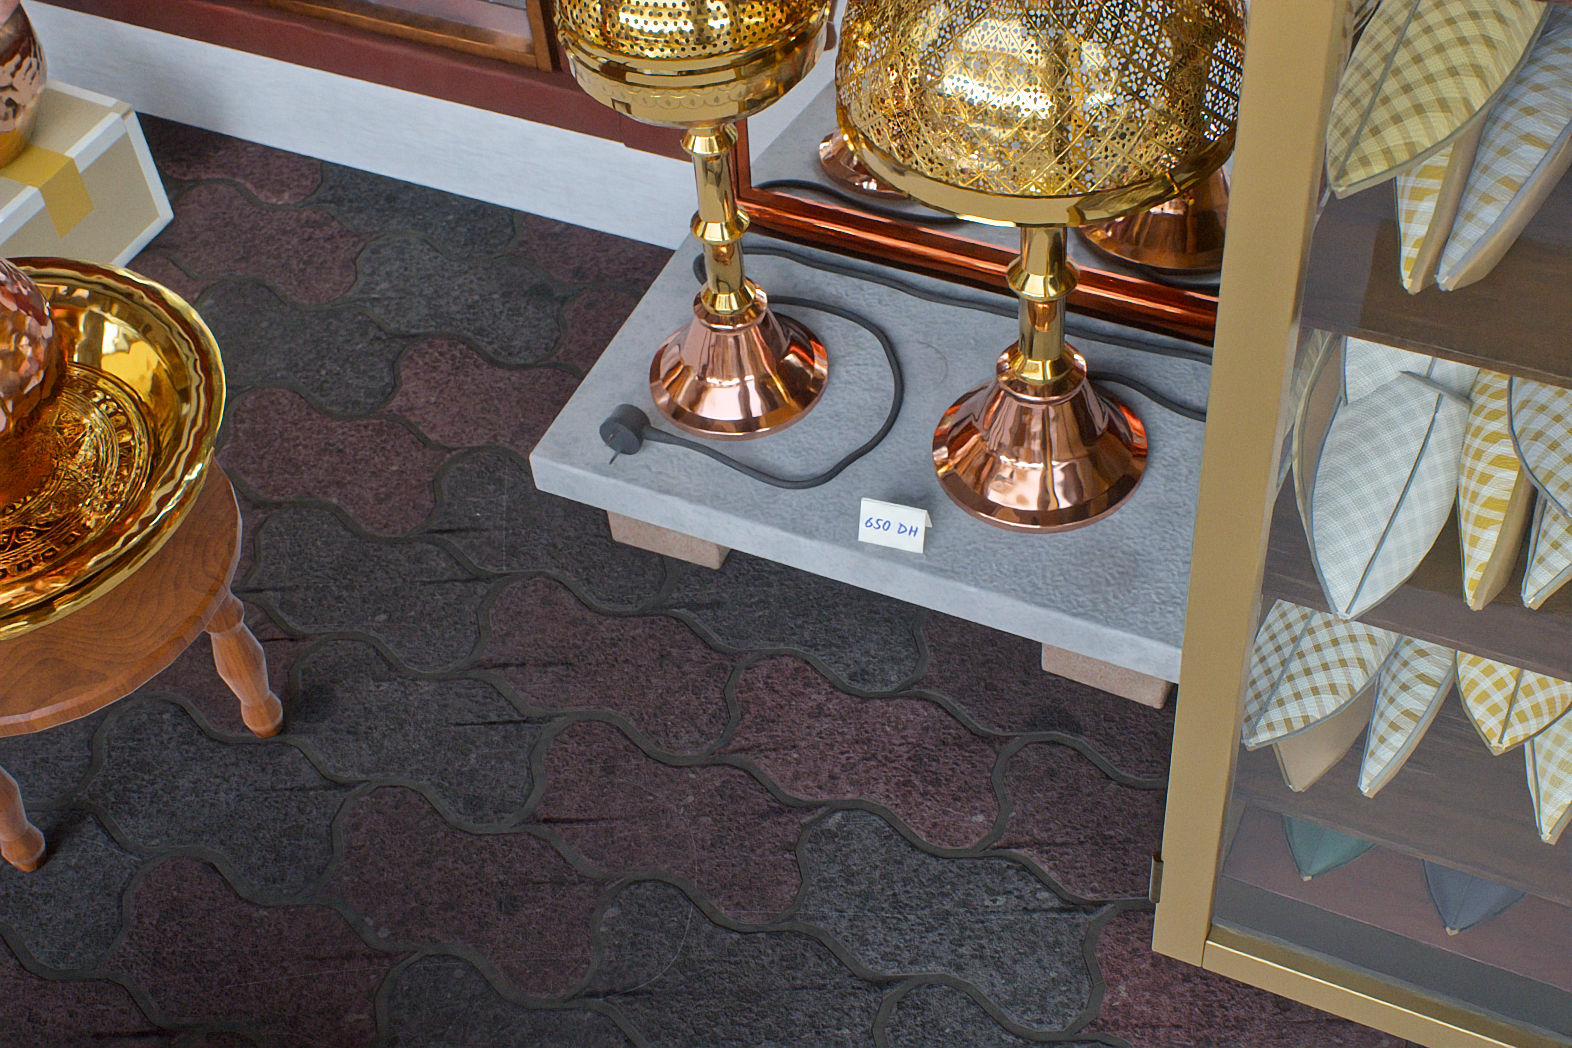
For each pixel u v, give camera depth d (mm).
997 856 1568
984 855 1570
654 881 1573
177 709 1714
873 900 1549
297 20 2042
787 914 1549
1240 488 1121
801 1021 1488
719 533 1661
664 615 1742
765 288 1810
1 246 1928
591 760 1650
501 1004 1515
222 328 2014
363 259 2067
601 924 1552
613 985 1518
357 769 1661
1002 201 1305
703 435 1695
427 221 2098
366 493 1857
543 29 1913
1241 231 998
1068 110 1264
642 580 1768
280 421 1925
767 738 1652
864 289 1800
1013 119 1270
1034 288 1503
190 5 2079
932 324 1765
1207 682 1249
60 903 1599
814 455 1676
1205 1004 1475
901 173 1334
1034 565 1584
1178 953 1475
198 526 1530
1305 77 923
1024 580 1576
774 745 1647
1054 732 1638
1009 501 1606
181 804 1651
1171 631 1534
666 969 1523
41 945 1576
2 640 1356
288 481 1874
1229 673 1234
